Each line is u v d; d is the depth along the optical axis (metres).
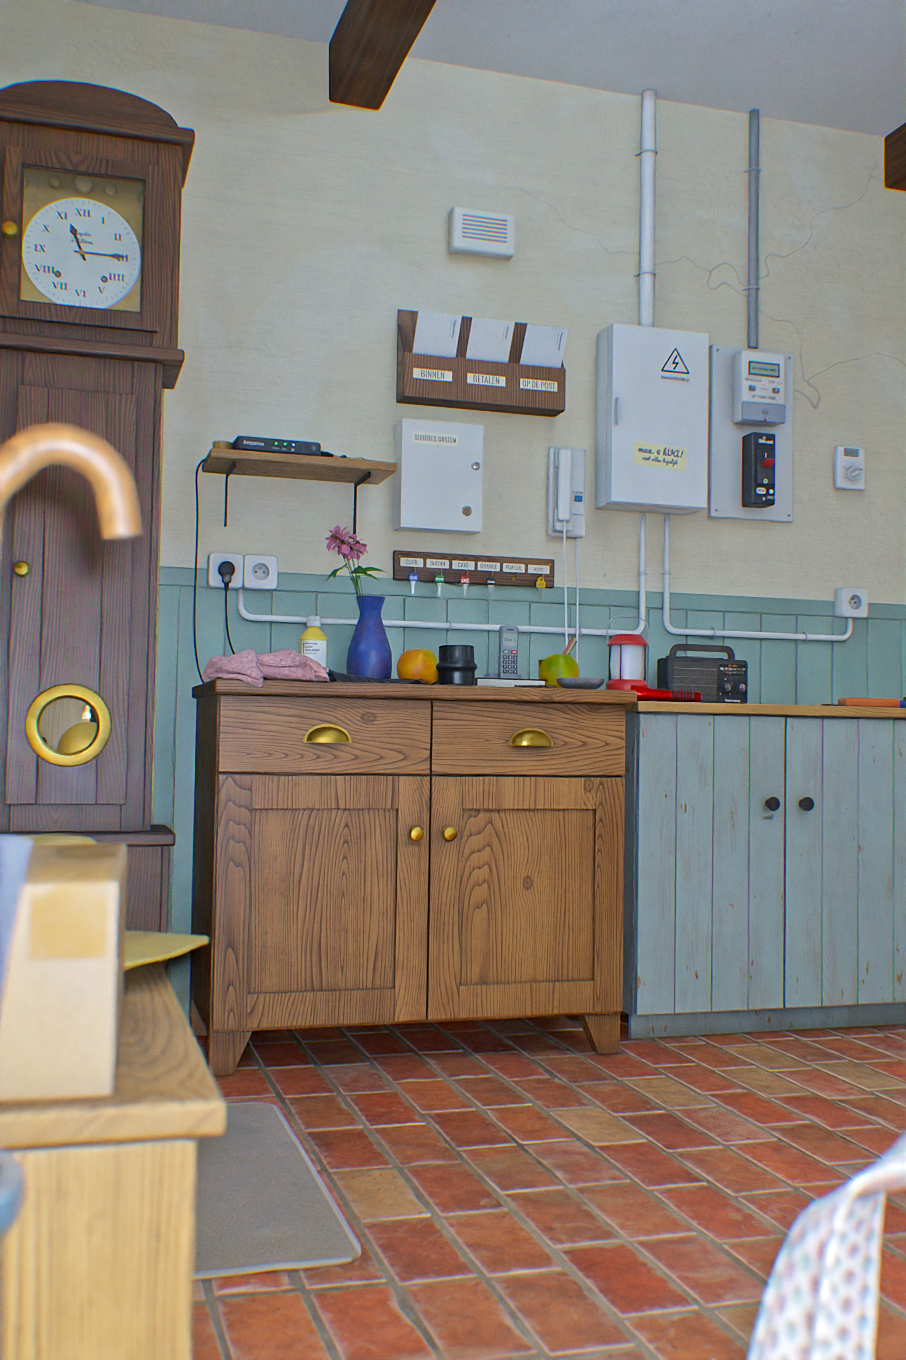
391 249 3.406
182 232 3.253
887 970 3.320
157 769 3.181
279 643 3.277
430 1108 2.550
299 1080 2.742
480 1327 1.606
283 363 3.314
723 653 3.630
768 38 3.315
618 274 3.586
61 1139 0.833
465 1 3.171
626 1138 2.380
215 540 3.250
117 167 2.933
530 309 3.508
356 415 3.363
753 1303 1.692
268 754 2.796
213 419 3.261
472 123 3.480
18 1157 0.829
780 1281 0.742
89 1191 0.840
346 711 2.848
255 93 3.320
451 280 3.449
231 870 2.766
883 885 3.326
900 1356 1.548
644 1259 1.830
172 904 3.180
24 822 2.860
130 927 2.896
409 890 2.873
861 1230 0.818
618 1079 2.798
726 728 3.217
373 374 3.380
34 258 2.947
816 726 3.288
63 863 0.974
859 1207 0.809
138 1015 1.119
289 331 3.320
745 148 3.711
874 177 3.832
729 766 3.215
